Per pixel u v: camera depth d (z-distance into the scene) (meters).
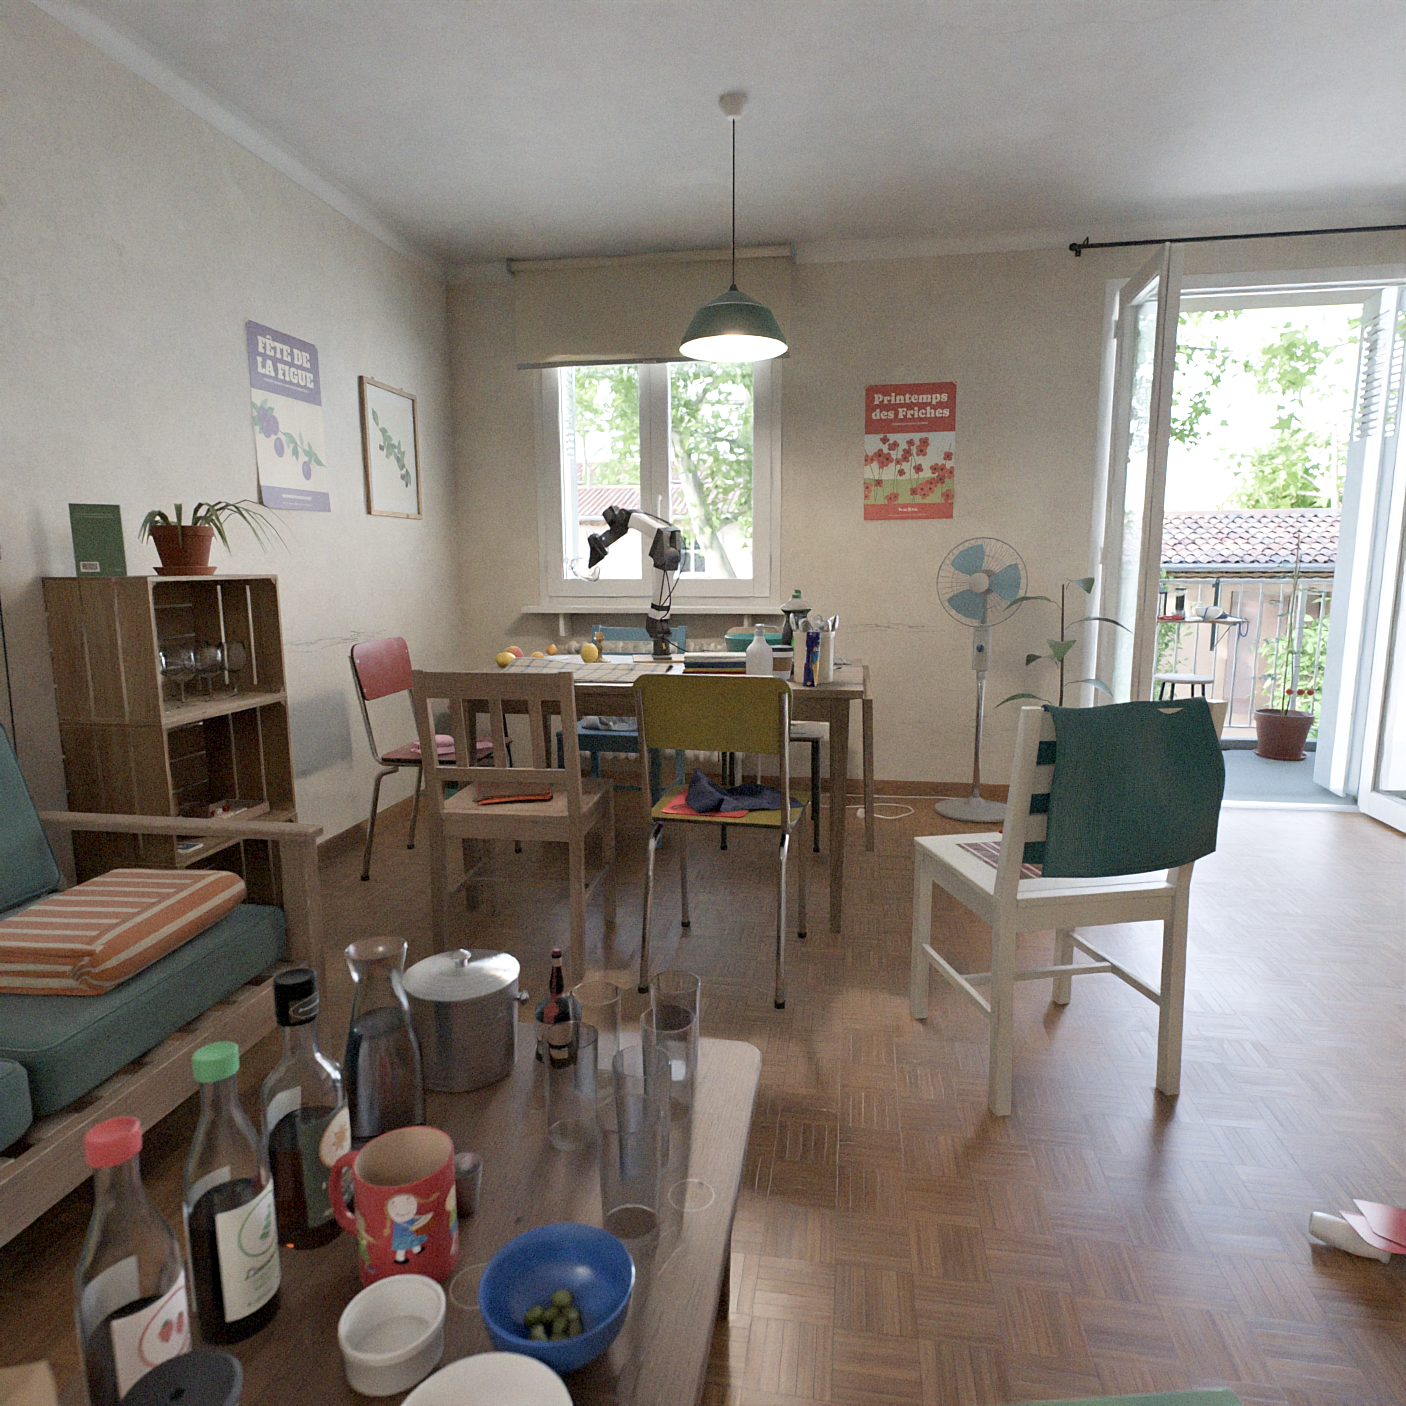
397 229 3.751
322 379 3.321
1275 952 2.551
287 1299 0.869
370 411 3.641
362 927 2.756
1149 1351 1.265
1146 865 1.671
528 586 4.457
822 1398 1.196
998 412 3.971
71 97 2.245
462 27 2.347
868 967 2.468
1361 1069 1.963
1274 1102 1.845
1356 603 4.039
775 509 4.198
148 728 2.201
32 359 2.154
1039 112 2.805
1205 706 1.689
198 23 2.325
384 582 3.790
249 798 2.741
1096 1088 1.897
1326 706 4.301
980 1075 1.947
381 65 2.524
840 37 2.399
